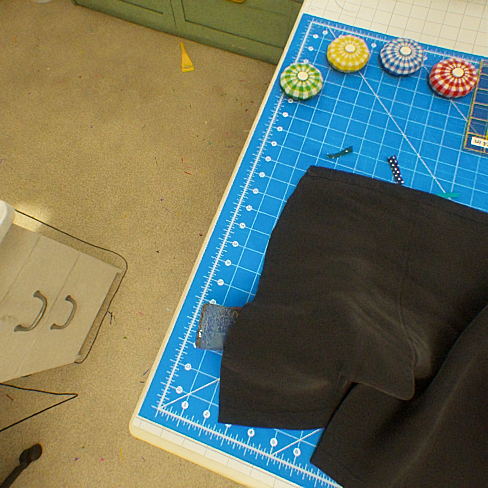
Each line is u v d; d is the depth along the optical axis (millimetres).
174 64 1569
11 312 719
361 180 372
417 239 348
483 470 286
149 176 1394
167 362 318
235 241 354
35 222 1335
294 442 298
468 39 436
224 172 1398
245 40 1454
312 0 459
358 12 452
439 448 294
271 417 301
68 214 1345
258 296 320
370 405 302
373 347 256
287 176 376
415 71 412
